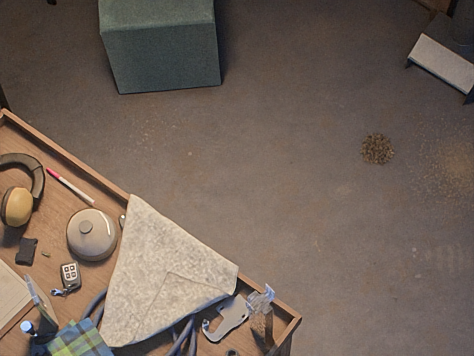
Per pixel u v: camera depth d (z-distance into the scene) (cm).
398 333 256.2
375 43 282.6
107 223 179.2
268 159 271.7
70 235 179.0
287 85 278.7
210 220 266.3
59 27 285.0
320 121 275.1
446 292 259.6
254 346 175.8
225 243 264.2
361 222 265.8
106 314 176.7
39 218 183.6
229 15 285.8
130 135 274.2
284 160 271.6
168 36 249.7
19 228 183.0
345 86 278.5
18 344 176.2
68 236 179.9
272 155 272.1
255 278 261.1
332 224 265.7
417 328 256.6
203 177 270.2
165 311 175.1
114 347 174.6
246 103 277.0
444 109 276.0
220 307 177.5
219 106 276.8
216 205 267.6
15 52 282.6
